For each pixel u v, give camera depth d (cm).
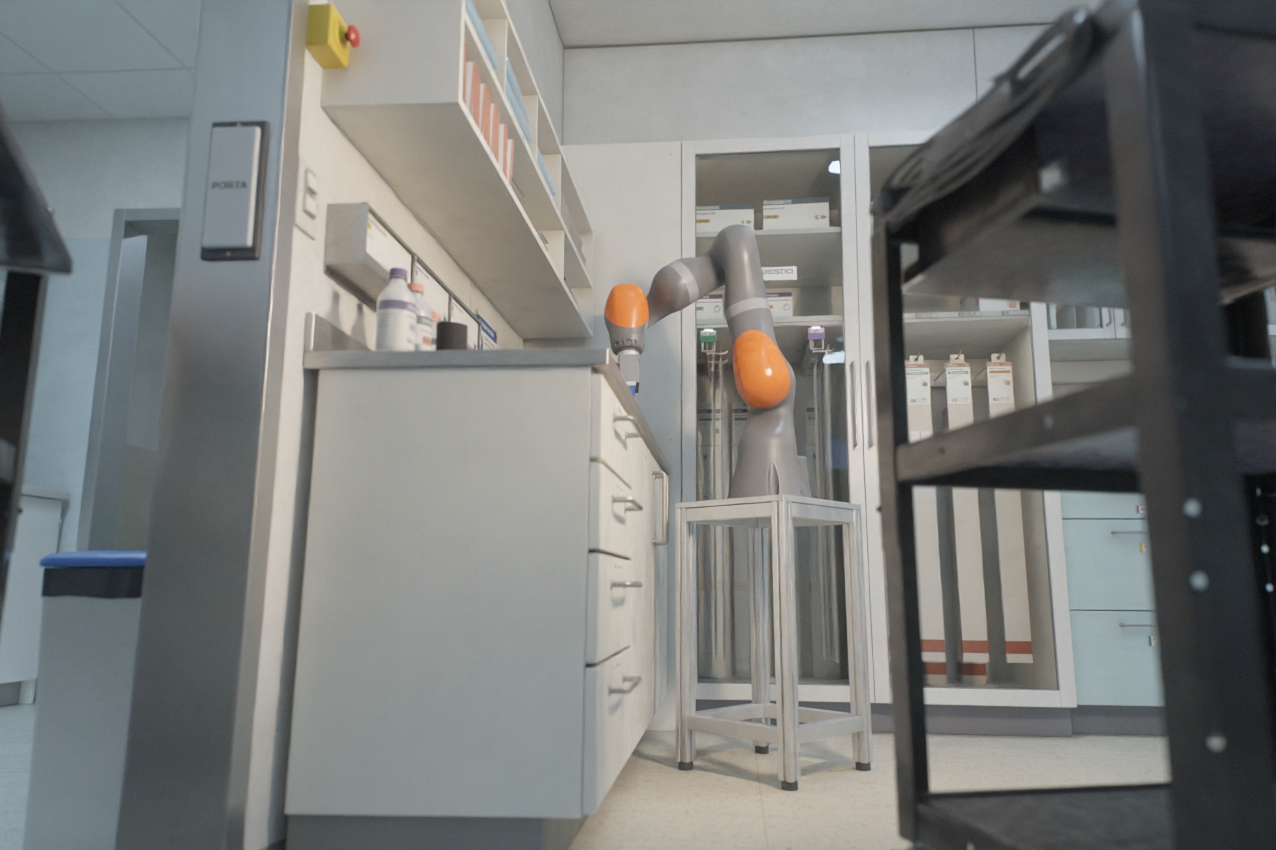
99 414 412.2
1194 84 84.3
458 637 152.9
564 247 290.3
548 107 388.1
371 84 172.6
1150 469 80.8
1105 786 130.4
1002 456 103.4
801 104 411.8
